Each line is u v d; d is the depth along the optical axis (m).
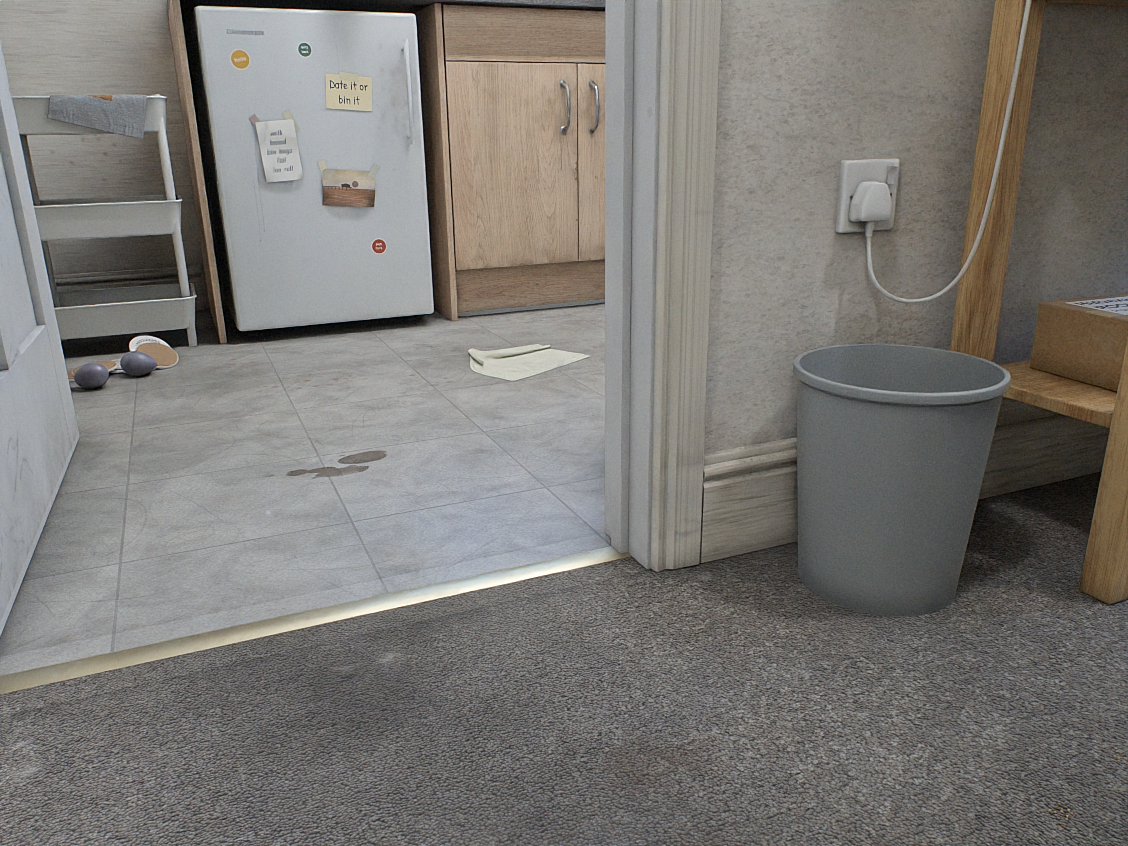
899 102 1.066
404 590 1.073
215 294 2.355
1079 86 1.174
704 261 1.000
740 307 1.060
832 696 0.861
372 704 0.861
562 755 0.786
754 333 1.079
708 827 0.701
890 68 1.047
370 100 2.336
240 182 2.270
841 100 1.033
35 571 1.141
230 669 0.922
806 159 1.037
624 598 1.049
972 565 1.114
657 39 0.920
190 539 1.225
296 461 1.515
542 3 2.436
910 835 0.690
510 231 2.630
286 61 2.232
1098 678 0.882
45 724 0.840
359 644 0.964
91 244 2.712
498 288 2.735
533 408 1.786
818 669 0.905
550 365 2.112
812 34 0.992
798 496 1.065
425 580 1.100
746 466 1.112
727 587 1.071
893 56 1.044
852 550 0.990
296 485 1.410
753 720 0.828
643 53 0.948
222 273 2.763
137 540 1.225
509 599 1.052
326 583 1.097
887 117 1.065
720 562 1.133
